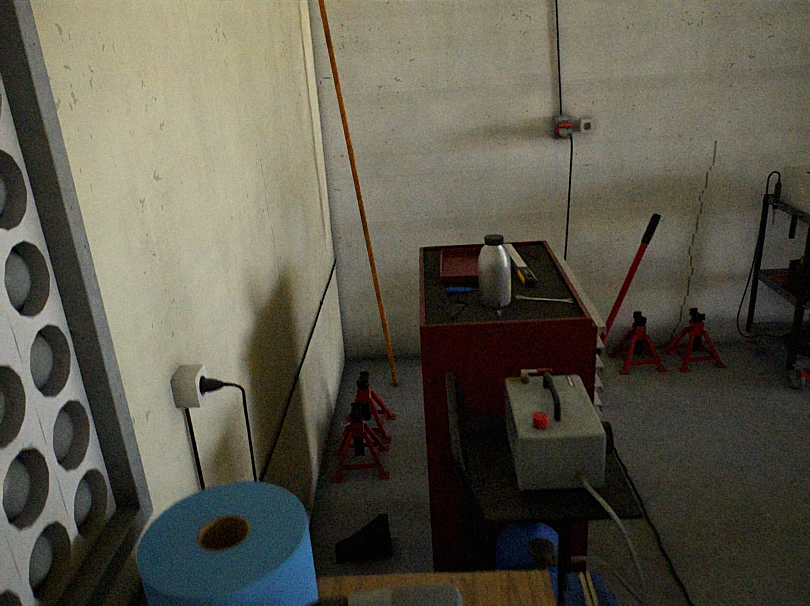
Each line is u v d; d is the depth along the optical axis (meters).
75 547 1.009
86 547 1.040
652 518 2.537
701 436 3.001
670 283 3.688
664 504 2.604
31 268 0.972
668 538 2.436
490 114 3.382
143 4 1.285
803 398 3.235
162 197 1.330
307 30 3.164
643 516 2.550
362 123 3.413
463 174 3.496
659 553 2.371
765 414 3.130
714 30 3.215
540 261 2.185
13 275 0.907
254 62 2.122
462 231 3.608
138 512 1.130
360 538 2.465
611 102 3.347
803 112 3.343
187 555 0.941
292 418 2.415
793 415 3.108
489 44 3.262
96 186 1.066
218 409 1.605
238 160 1.884
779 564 2.290
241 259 1.865
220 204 1.700
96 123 1.077
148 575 0.910
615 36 3.235
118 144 1.150
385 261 3.681
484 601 1.136
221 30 1.784
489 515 1.405
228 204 1.769
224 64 1.796
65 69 0.991
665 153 3.432
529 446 1.406
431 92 3.350
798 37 3.217
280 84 2.497
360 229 3.618
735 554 2.344
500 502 1.440
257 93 2.141
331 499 2.759
